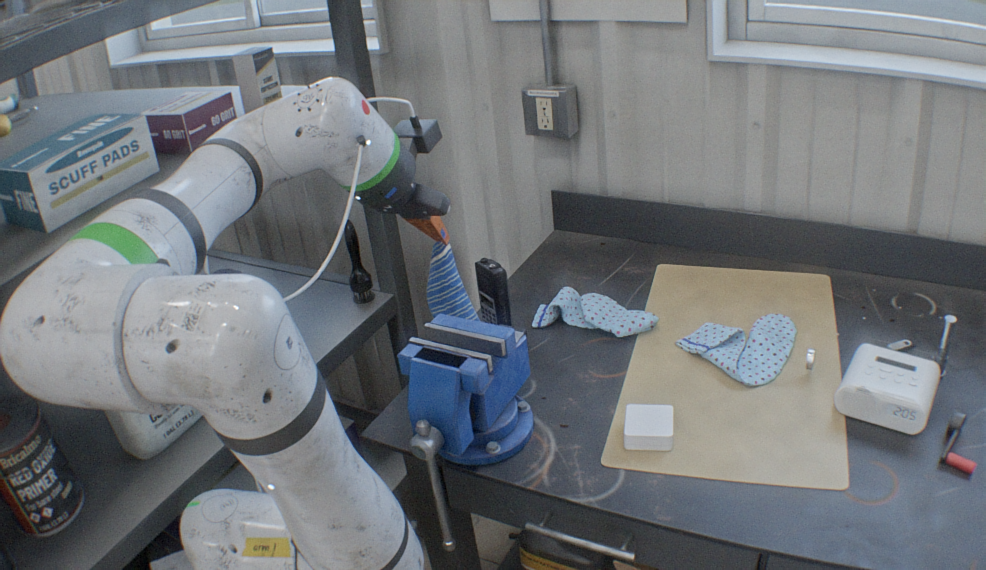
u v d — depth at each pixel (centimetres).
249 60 130.0
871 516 86.0
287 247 226.7
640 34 143.9
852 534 84.1
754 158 142.7
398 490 175.9
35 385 53.0
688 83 144.0
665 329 130.2
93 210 100.2
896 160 128.6
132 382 51.8
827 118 133.5
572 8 146.0
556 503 104.4
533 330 134.9
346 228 154.6
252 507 82.5
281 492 62.3
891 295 131.0
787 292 136.2
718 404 110.6
